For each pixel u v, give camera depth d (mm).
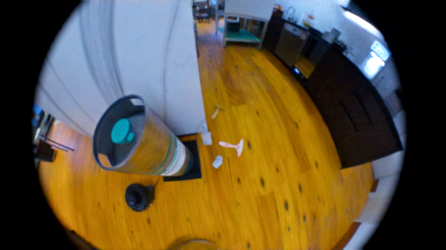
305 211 585
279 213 610
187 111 553
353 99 530
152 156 242
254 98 1133
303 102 1179
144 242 420
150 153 230
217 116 1003
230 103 1081
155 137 244
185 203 651
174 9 137
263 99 1135
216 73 1318
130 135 219
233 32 1831
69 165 532
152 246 416
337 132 812
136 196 479
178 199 661
